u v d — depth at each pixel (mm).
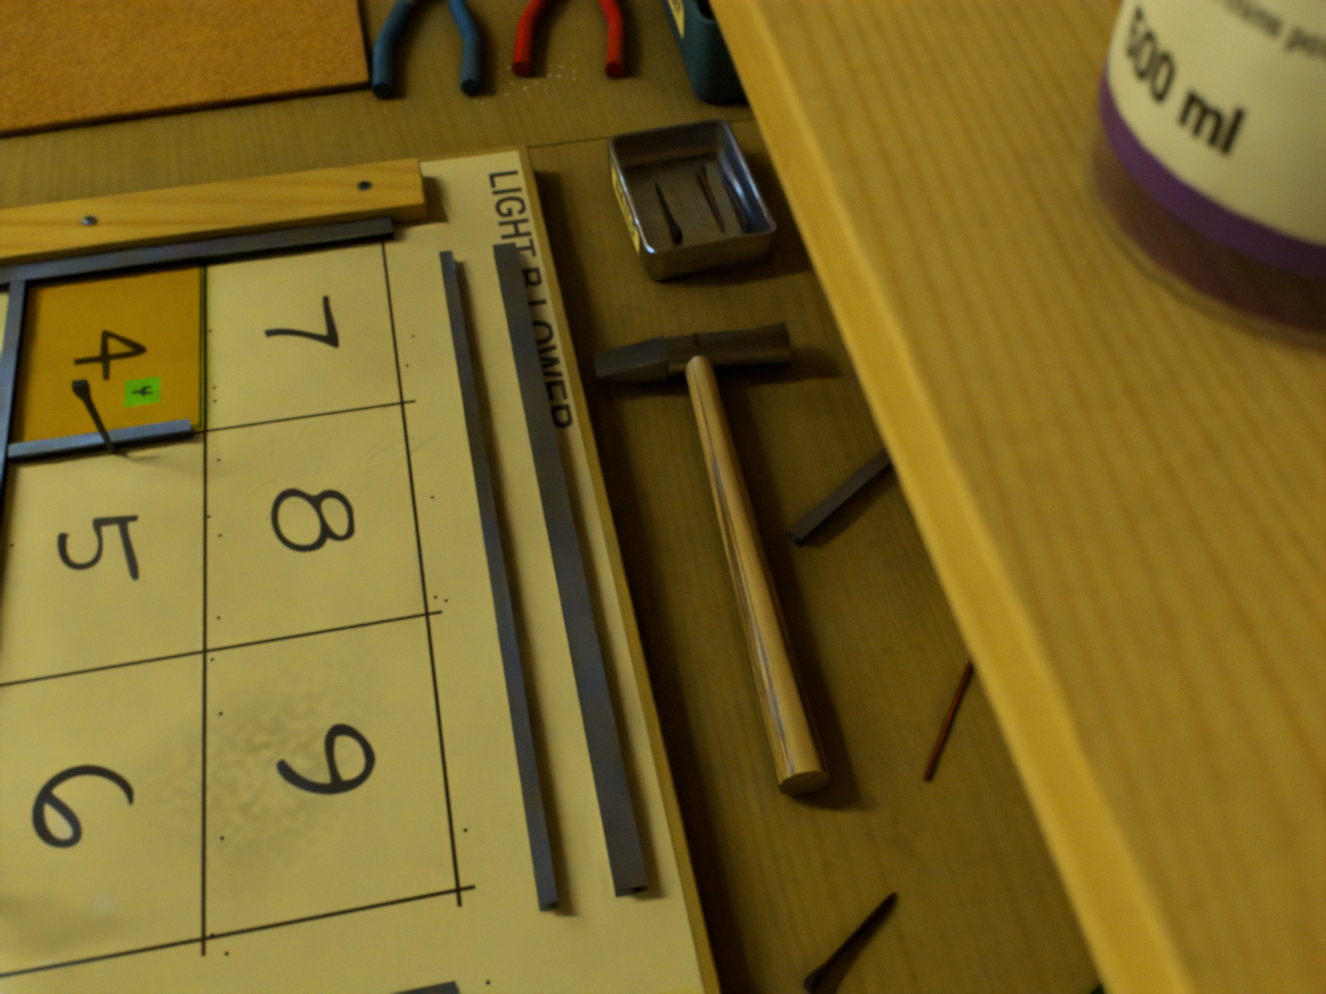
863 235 215
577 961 468
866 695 552
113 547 578
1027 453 187
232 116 790
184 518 588
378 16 852
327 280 679
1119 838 153
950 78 240
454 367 642
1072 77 240
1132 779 157
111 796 508
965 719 545
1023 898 500
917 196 221
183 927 477
